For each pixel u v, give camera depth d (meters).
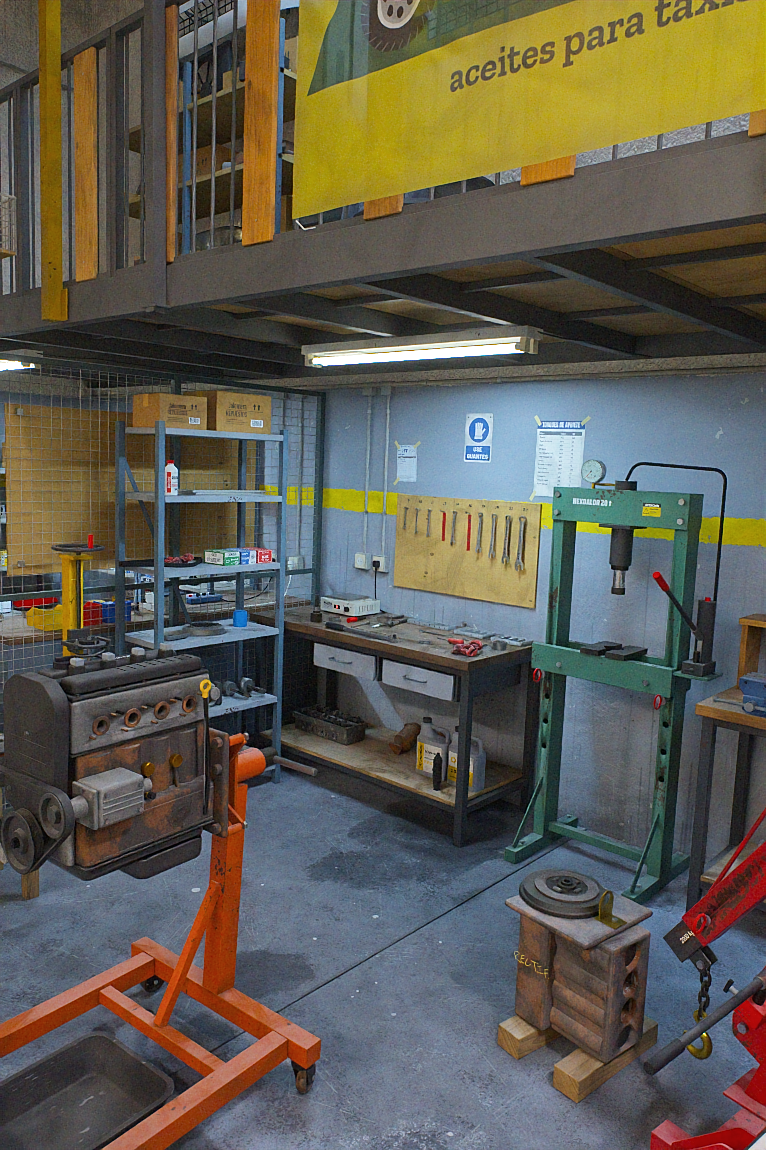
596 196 1.885
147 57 2.867
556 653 3.922
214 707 4.464
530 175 1.992
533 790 4.539
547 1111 2.419
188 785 2.295
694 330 3.718
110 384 6.930
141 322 4.082
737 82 1.604
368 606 4.980
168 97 2.891
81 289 3.338
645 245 2.367
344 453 5.300
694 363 3.820
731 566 3.771
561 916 2.590
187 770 2.309
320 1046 2.423
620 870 3.902
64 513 4.211
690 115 1.666
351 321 3.422
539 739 4.068
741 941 3.345
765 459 3.645
